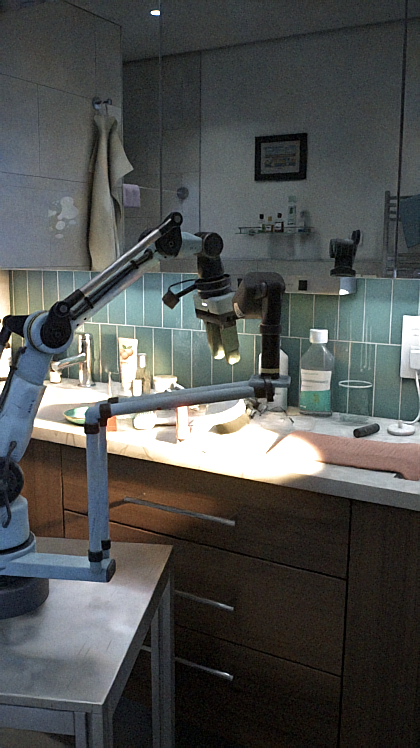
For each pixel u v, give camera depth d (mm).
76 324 1127
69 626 1057
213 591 1401
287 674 1341
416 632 1193
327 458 1321
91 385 2026
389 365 1644
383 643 1228
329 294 1574
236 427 1471
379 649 1234
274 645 1346
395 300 1613
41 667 949
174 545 1434
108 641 1017
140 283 1973
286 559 1303
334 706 1299
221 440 1463
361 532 1217
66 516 1580
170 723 1385
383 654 1231
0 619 1072
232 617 1387
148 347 1993
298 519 1277
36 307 2191
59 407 2023
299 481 1251
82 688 904
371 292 1639
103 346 2077
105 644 1009
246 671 1390
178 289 1911
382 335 1641
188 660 1412
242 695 1405
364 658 1251
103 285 1132
